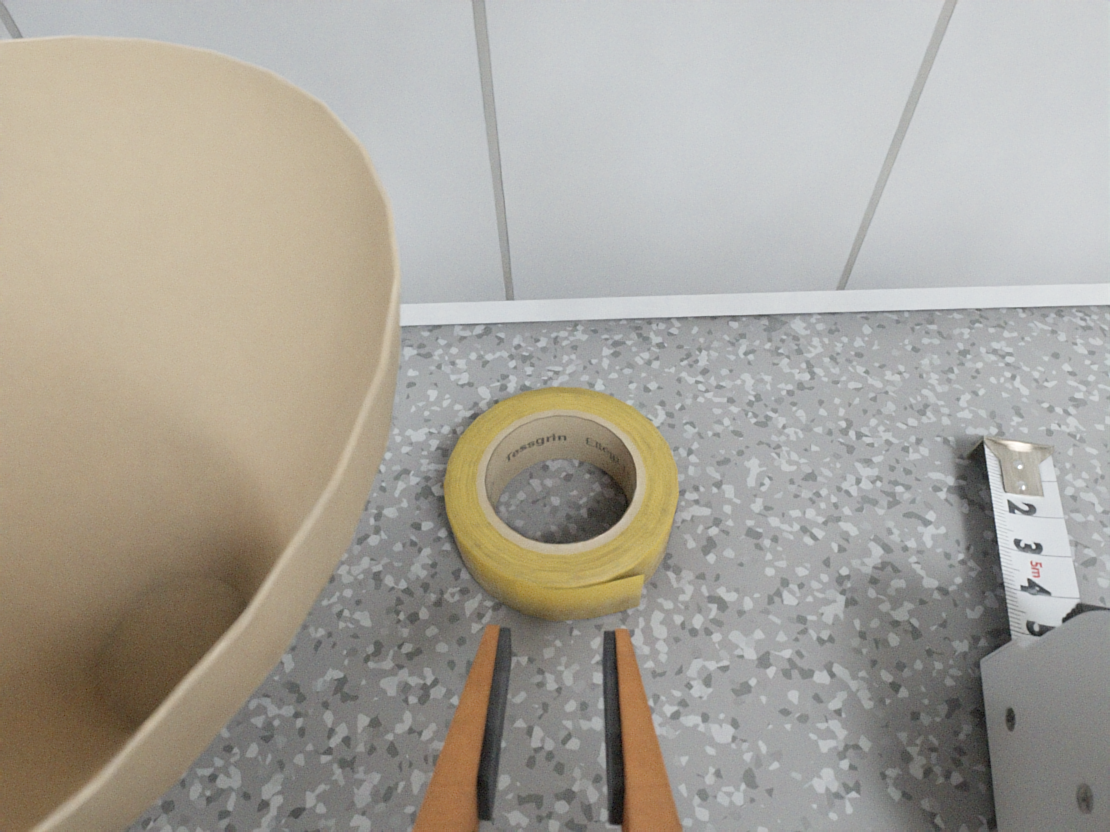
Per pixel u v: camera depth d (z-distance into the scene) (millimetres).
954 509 178
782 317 218
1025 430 192
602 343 214
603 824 139
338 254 96
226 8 147
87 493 131
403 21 150
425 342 216
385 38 153
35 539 128
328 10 148
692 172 182
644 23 152
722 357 209
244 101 99
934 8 150
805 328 215
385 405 66
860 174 183
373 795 143
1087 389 199
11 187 112
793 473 185
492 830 138
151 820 140
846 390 201
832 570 169
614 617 164
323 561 60
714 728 149
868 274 211
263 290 111
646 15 150
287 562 51
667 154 178
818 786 142
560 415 174
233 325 117
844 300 217
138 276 119
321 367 104
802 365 207
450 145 174
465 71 159
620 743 102
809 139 175
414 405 201
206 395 125
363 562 173
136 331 123
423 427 197
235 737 150
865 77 162
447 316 218
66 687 125
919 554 171
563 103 166
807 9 150
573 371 207
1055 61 160
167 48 99
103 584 136
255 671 55
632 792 93
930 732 147
